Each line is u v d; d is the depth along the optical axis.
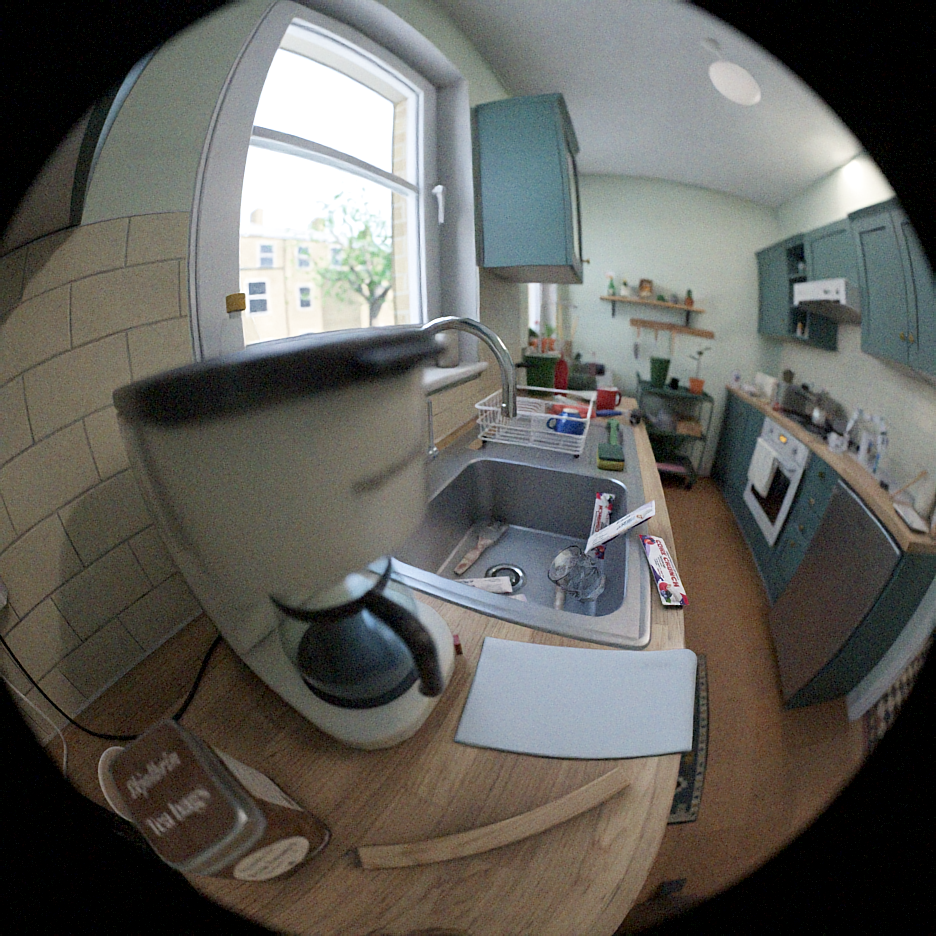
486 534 0.749
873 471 0.494
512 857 0.094
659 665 0.247
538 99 0.586
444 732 0.216
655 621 0.308
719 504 1.999
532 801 0.145
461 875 0.079
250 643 0.239
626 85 0.634
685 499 2.125
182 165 0.158
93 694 0.104
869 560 0.337
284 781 0.143
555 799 0.143
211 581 0.204
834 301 0.666
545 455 0.789
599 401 1.101
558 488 0.714
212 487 0.095
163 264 0.204
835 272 0.568
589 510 0.695
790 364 1.562
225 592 0.217
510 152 0.740
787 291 1.158
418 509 0.168
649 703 0.210
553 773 0.168
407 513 0.156
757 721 0.523
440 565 0.662
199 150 0.164
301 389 0.088
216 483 0.094
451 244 0.946
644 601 0.336
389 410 0.129
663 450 2.381
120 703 0.127
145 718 0.133
